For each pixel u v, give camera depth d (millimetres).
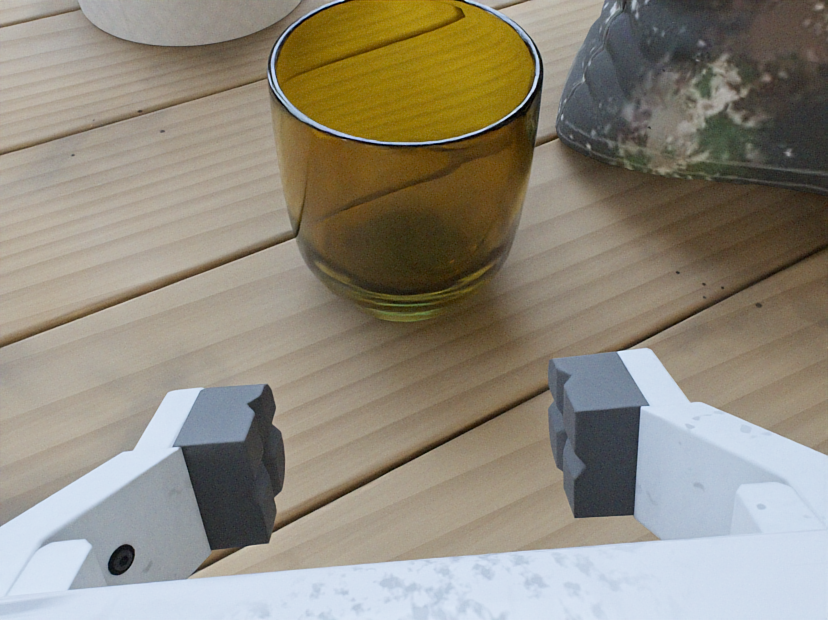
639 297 247
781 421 216
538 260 258
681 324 240
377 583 52
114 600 54
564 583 50
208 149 295
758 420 217
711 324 240
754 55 217
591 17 366
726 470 76
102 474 82
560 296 247
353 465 205
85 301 243
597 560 53
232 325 237
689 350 233
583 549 54
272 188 281
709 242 264
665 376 91
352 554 189
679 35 228
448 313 242
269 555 189
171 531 87
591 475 90
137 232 264
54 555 69
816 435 214
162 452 86
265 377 224
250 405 95
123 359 228
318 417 215
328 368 227
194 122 307
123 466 83
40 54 338
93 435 211
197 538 91
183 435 89
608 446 88
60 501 78
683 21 228
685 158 237
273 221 269
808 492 67
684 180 286
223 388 99
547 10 370
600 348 233
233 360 228
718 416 81
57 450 208
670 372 227
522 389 223
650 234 267
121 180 282
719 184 285
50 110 311
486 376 225
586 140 268
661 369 93
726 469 76
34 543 71
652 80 239
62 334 234
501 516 196
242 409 94
